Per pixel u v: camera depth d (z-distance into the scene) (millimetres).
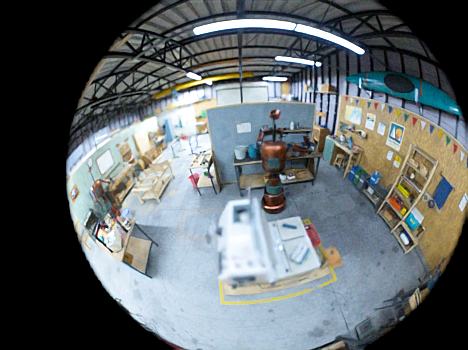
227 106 2315
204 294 1048
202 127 7768
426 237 757
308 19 1098
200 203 2686
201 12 592
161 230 1886
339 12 537
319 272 1288
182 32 574
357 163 3204
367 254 1445
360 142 3022
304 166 3531
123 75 1049
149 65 1763
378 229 1810
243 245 898
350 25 830
